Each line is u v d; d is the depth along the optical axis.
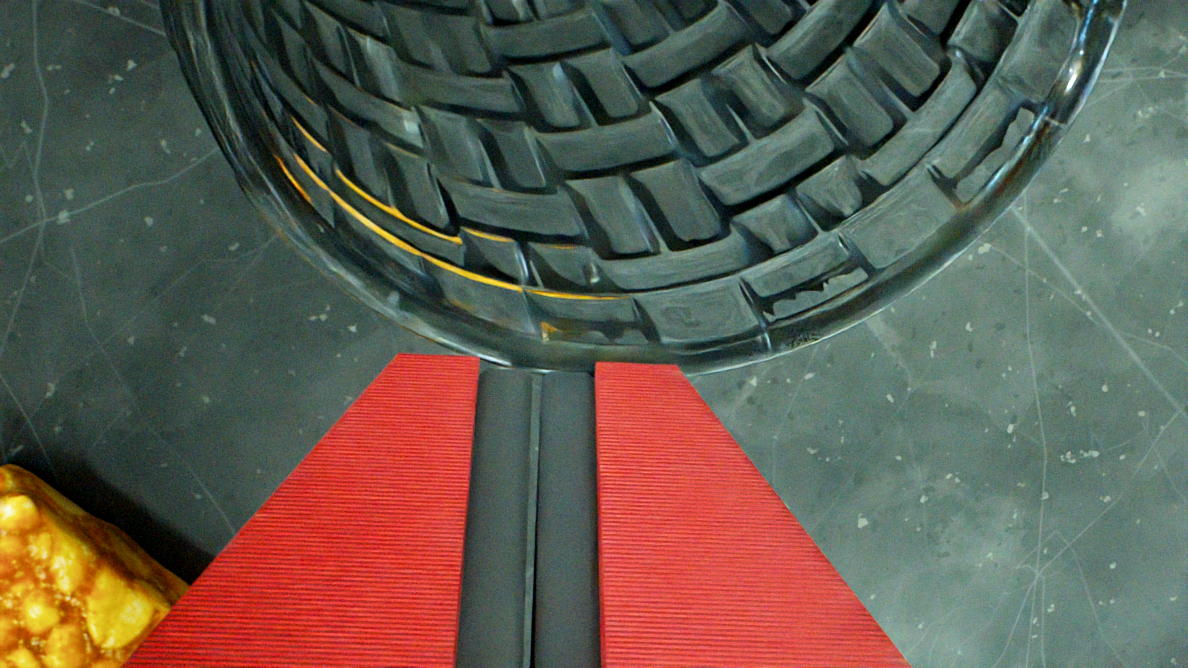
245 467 0.341
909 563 0.378
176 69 0.315
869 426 0.366
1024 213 0.359
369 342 0.339
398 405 0.101
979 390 0.369
